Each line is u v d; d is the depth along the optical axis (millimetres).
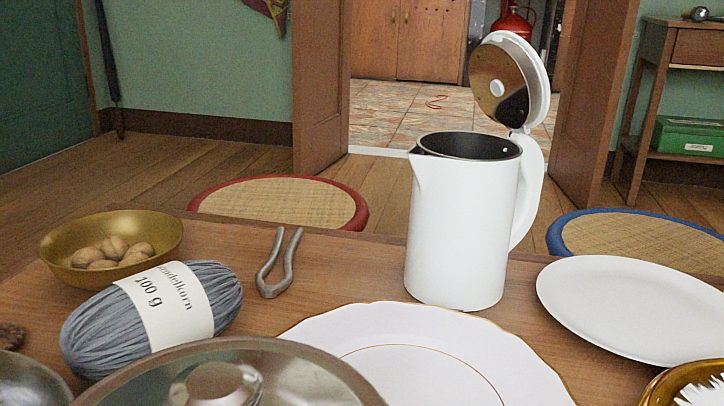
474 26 3990
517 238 624
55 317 535
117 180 2096
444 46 4105
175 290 449
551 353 510
